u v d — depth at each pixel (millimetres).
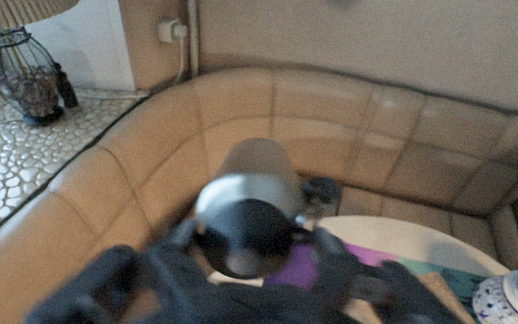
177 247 142
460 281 636
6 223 525
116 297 129
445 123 977
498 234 1066
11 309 490
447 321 98
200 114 966
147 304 828
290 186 204
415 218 1117
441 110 963
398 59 984
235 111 1041
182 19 1028
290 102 1061
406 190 1181
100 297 109
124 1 736
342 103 1034
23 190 606
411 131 1033
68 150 703
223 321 86
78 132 750
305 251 671
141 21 829
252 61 1139
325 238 166
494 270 661
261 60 1126
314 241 181
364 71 1048
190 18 1009
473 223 1120
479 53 895
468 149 1011
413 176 1133
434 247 699
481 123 946
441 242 711
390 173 1159
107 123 787
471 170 1058
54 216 564
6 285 477
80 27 770
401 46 952
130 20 785
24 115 742
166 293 118
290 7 963
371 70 1038
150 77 964
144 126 779
